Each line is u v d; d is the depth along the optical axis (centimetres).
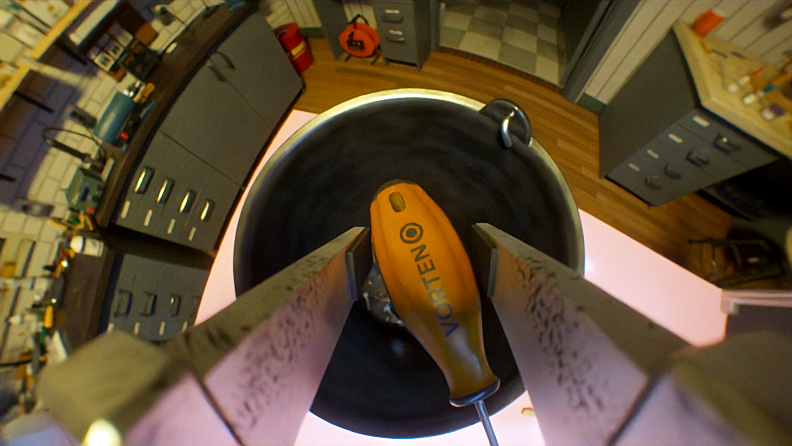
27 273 51.8
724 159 48.7
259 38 101.8
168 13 74.6
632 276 36.3
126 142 61.5
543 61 148.0
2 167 38.4
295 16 161.7
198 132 97.0
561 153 128.0
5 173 39.6
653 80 67.5
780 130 29.6
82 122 56.6
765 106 32.4
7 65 29.9
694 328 28.9
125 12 57.4
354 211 38.1
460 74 151.7
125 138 60.1
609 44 80.1
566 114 134.0
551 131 132.5
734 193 71.8
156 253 85.2
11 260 48.1
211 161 112.6
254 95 121.1
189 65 72.5
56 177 58.3
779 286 67.5
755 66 36.6
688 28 46.1
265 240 23.9
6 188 40.8
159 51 84.7
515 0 174.9
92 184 55.3
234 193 138.5
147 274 75.0
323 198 31.1
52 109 48.8
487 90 145.7
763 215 65.4
